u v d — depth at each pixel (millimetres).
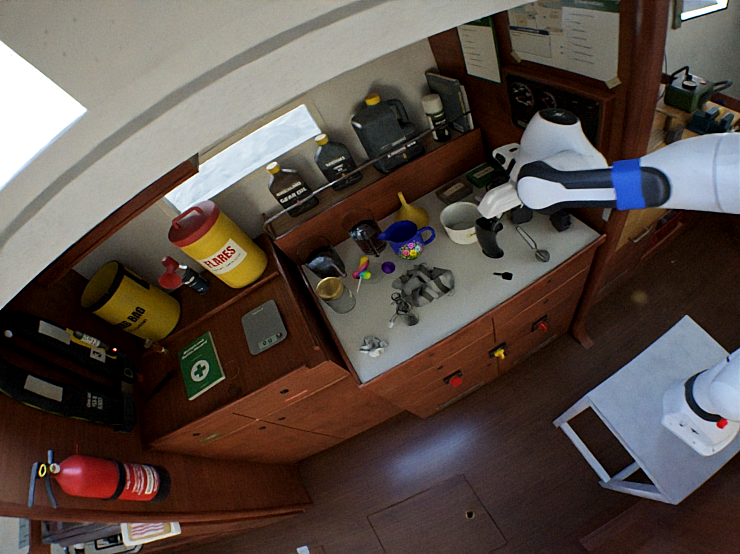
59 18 184
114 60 249
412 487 1330
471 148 1144
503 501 1156
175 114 326
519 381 1460
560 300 1086
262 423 1013
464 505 1203
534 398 1384
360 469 1463
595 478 1066
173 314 1136
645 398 659
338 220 1146
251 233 1286
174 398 947
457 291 934
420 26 359
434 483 1309
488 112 1026
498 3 364
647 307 1395
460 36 828
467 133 1093
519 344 1233
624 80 507
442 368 1041
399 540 1188
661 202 332
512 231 985
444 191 1151
